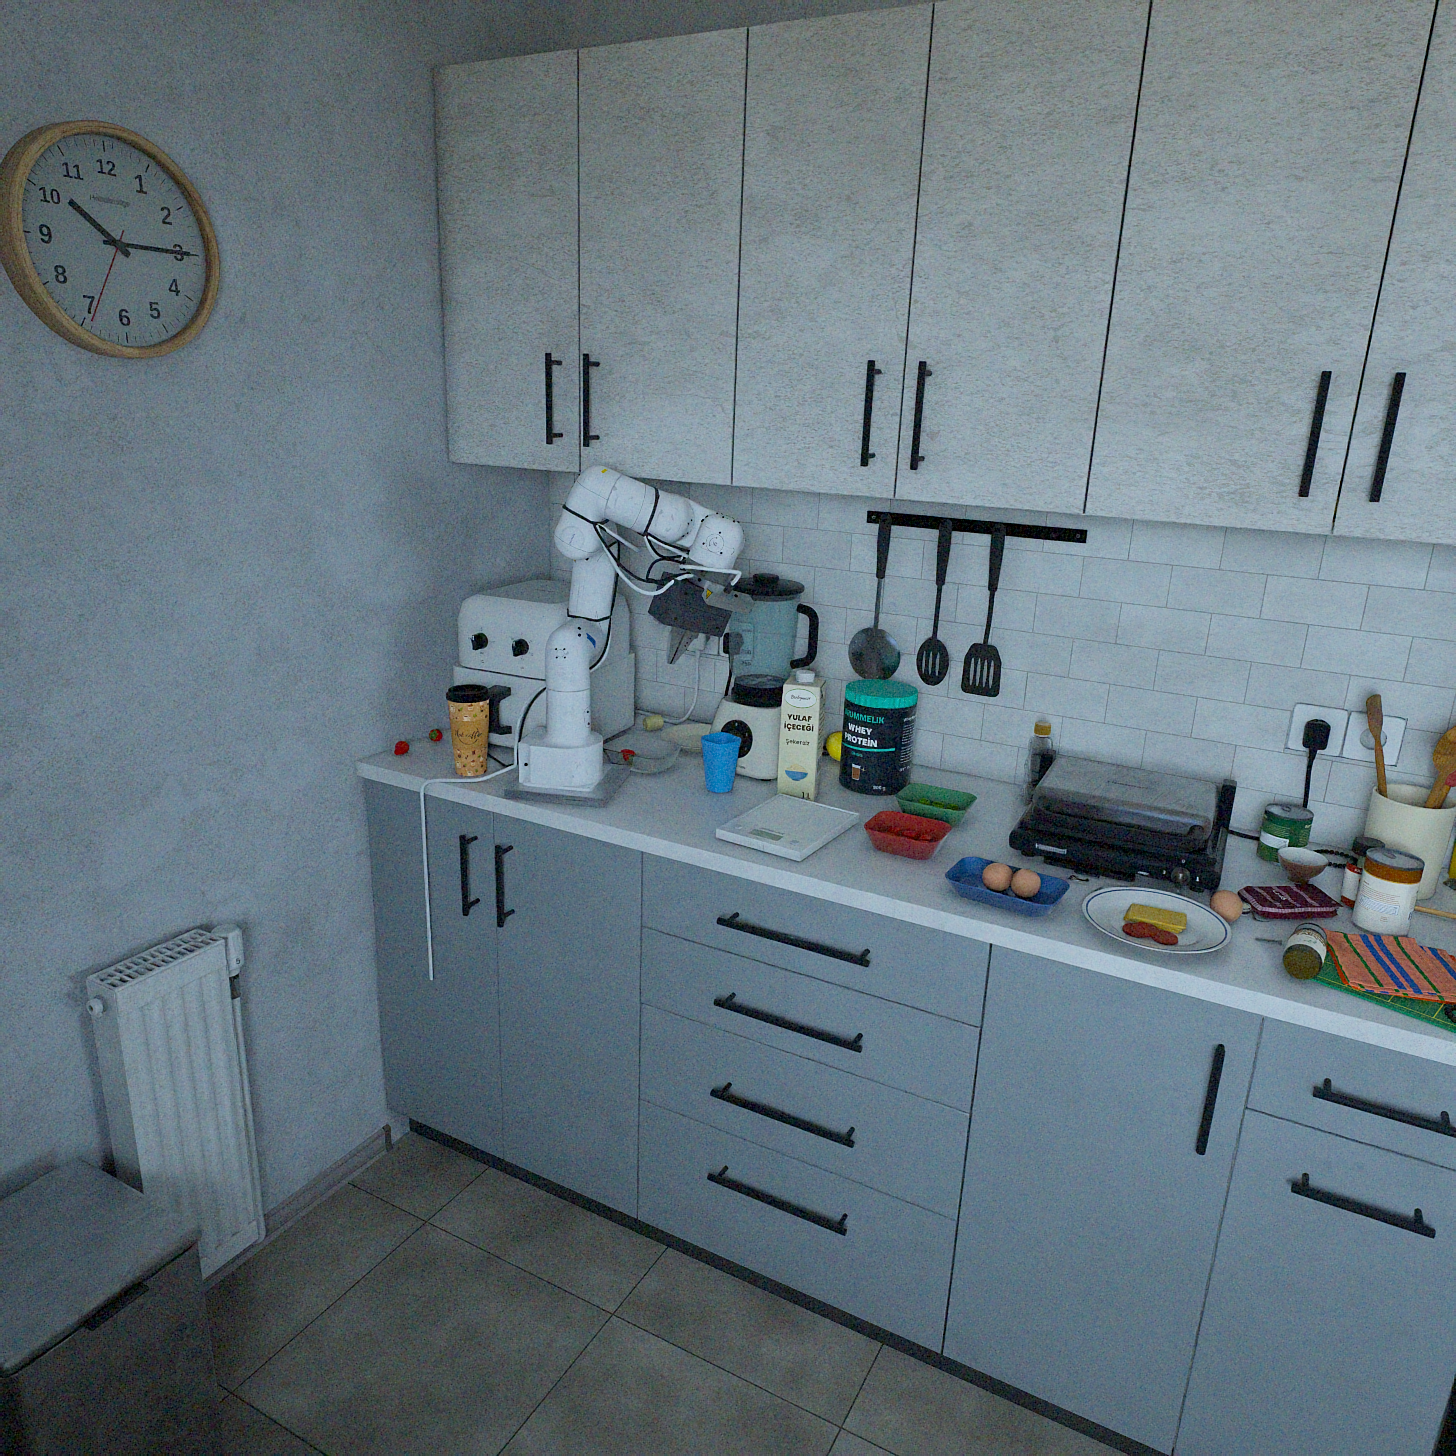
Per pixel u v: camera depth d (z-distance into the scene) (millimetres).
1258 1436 1555
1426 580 1707
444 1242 2117
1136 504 1579
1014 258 1576
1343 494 1453
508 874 1994
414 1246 2105
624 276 1883
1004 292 1594
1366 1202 1401
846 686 2026
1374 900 1539
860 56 1609
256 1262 2052
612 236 1875
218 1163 1841
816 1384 1845
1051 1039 1556
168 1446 1544
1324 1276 1452
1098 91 1474
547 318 1978
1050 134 1514
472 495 2254
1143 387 1537
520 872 1978
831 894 1652
